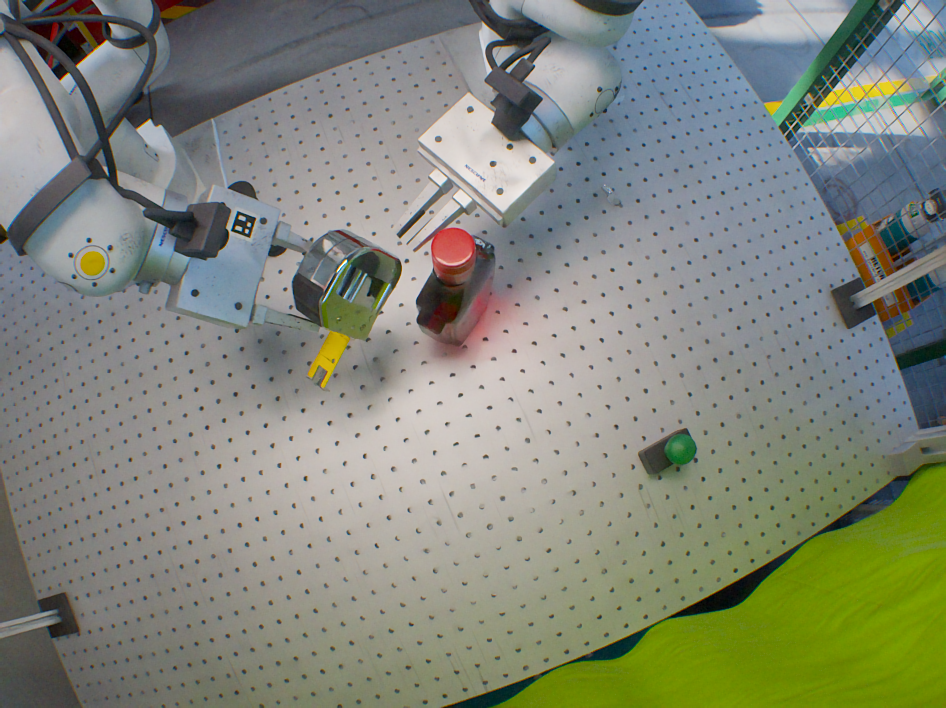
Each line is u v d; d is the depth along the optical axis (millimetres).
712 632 549
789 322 697
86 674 603
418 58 766
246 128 746
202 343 689
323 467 663
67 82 432
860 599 438
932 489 586
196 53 1682
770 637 490
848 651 382
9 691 576
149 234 372
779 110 1421
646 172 733
